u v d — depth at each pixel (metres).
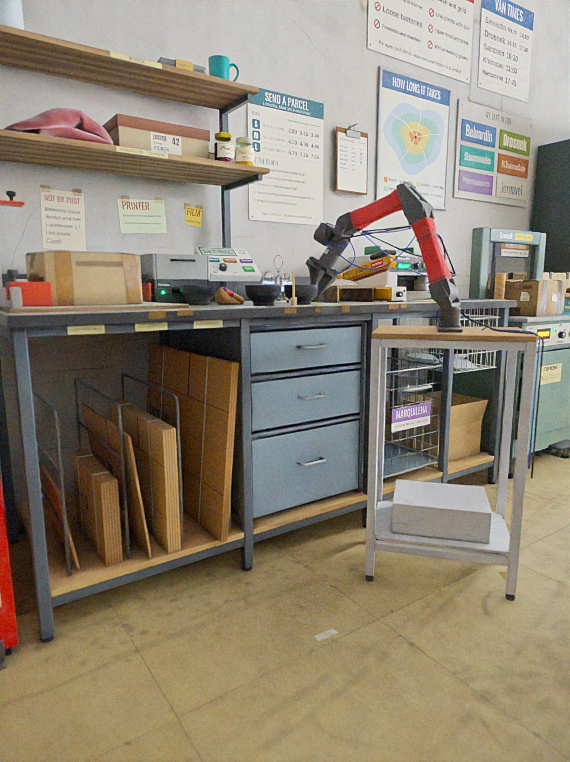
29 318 1.204
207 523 1.685
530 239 2.728
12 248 1.835
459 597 1.562
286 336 1.702
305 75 2.399
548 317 2.417
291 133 2.397
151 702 1.171
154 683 1.227
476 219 3.231
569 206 3.317
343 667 1.277
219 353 1.773
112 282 1.464
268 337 1.663
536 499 2.277
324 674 1.254
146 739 1.075
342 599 1.554
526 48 3.255
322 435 1.851
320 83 2.451
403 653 1.325
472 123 3.059
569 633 1.399
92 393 2.064
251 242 2.367
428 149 2.900
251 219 2.345
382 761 1.024
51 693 1.198
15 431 1.927
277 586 1.623
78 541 1.624
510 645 1.353
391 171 2.769
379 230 1.738
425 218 1.564
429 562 1.761
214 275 1.974
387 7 2.600
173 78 1.821
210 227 2.244
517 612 1.489
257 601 1.546
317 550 1.844
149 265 1.792
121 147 1.641
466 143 3.061
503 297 2.470
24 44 1.563
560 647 1.345
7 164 1.790
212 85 1.886
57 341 1.963
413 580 1.654
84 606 1.525
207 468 1.680
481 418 2.429
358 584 1.632
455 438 2.350
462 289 3.253
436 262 1.571
